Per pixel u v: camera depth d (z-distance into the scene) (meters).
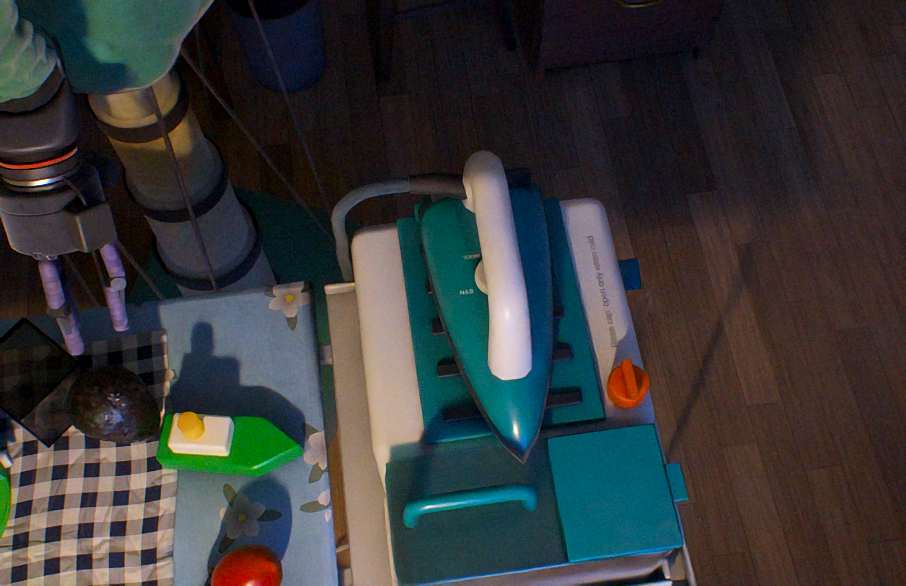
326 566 0.950
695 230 2.135
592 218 0.953
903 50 2.331
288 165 2.233
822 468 1.901
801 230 2.129
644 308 2.057
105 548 0.961
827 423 1.939
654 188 2.184
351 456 1.025
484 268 0.783
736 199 2.167
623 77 2.319
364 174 2.218
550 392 0.869
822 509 1.866
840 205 2.154
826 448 1.918
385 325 0.908
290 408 1.020
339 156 2.240
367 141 2.257
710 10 2.160
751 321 2.038
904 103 2.266
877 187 2.171
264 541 0.961
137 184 1.438
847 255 2.100
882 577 1.811
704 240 2.124
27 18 0.660
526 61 2.346
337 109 2.298
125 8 0.936
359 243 0.949
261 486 0.985
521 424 0.816
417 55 2.362
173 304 1.076
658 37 2.214
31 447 1.008
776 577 1.814
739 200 2.165
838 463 1.904
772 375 1.985
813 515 1.862
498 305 0.767
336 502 1.892
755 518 1.861
